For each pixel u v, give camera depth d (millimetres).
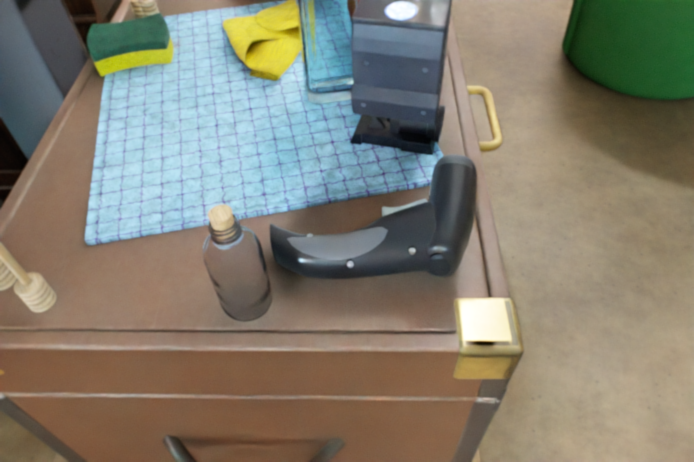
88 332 401
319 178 491
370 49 444
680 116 1506
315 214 469
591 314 1112
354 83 476
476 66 1691
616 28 1464
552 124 1501
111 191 489
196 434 524
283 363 403
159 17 633
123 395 459
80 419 501
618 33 1467
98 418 498
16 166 1217
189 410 478
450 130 535
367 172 494
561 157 1414
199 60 622
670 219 1268
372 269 401
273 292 418
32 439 981
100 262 443
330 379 423
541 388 1014
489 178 1373
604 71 1562
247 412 478
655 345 1062
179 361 405
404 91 471
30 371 425
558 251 1218
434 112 472
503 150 1439
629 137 1456
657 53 1442
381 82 468
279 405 465
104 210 474
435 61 437
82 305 416
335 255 398
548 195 1329
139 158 517
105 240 454
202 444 546
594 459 929
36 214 479
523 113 1535
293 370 412
